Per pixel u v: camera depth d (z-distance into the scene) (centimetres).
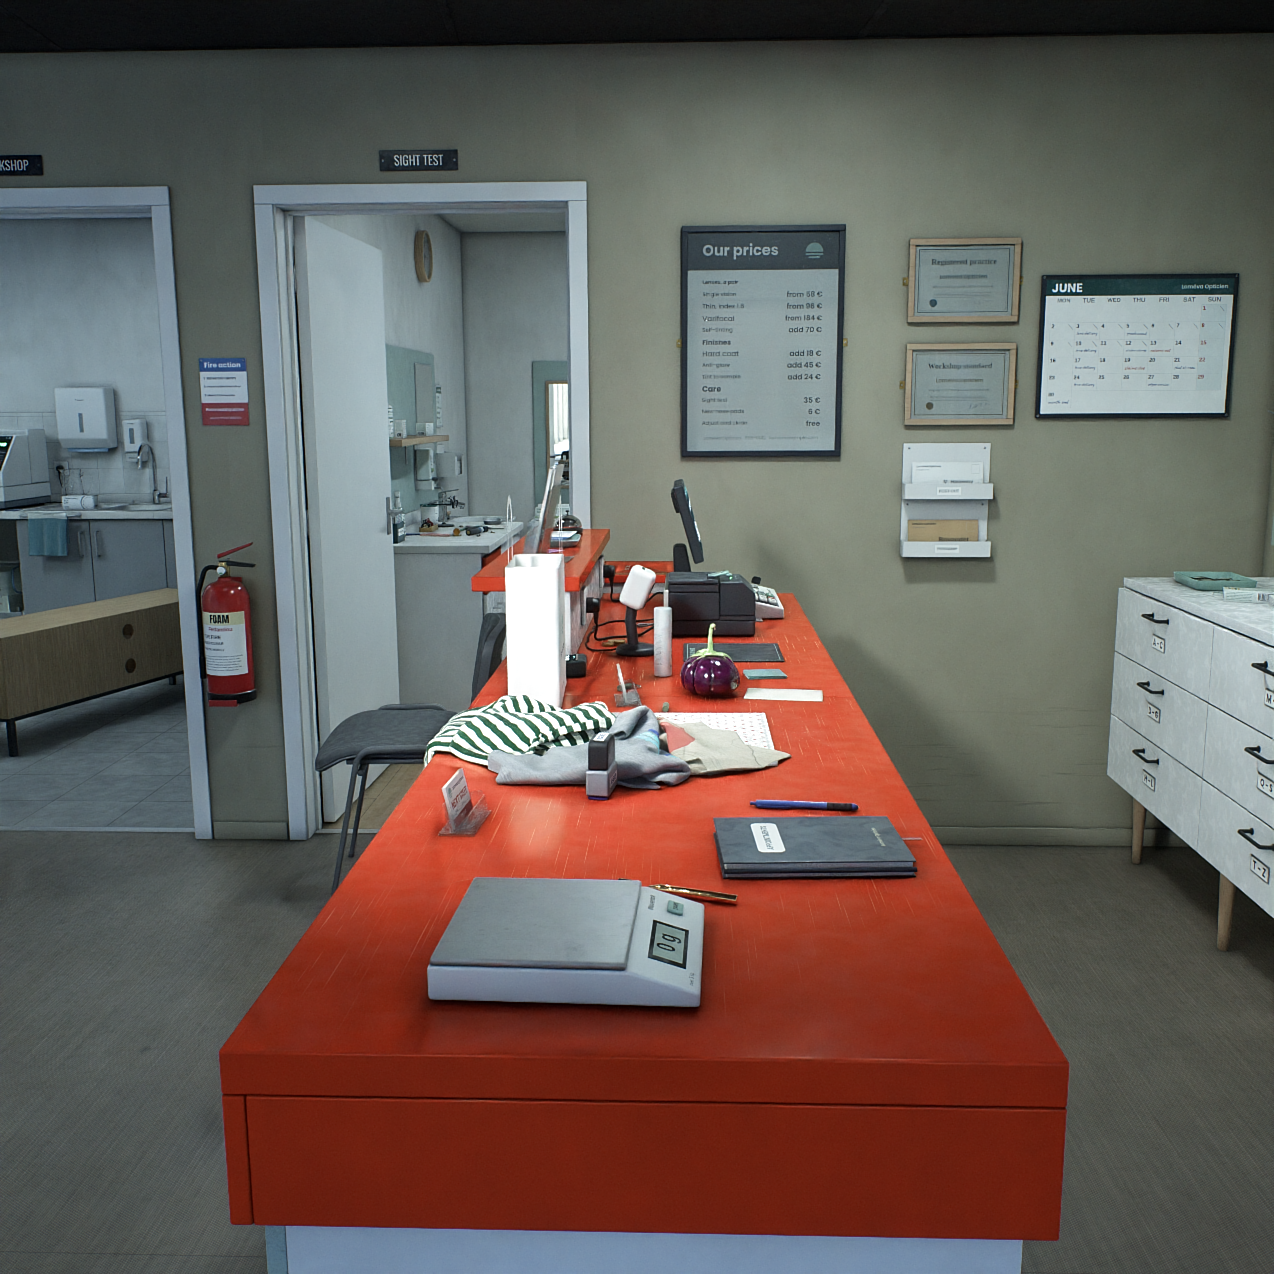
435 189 378.5
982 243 375.2
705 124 373.7
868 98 370.8
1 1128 249.5
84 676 551.1
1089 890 369.8
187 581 402.6
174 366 390.8
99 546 665.3
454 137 377.0
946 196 374.8
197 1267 208.7
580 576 253.4
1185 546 390.3
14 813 446.1
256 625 405.8
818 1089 100.5
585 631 291.2
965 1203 101.8
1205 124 368.6
